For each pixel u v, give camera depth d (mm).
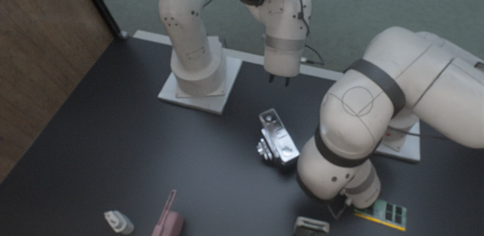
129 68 836
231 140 712
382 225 607
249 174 665
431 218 615
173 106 765
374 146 365
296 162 637
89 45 814
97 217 612
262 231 599
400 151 681
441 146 707
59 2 697
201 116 749
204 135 719
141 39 900
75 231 596
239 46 2085
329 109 331
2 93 614
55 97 743
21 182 651
